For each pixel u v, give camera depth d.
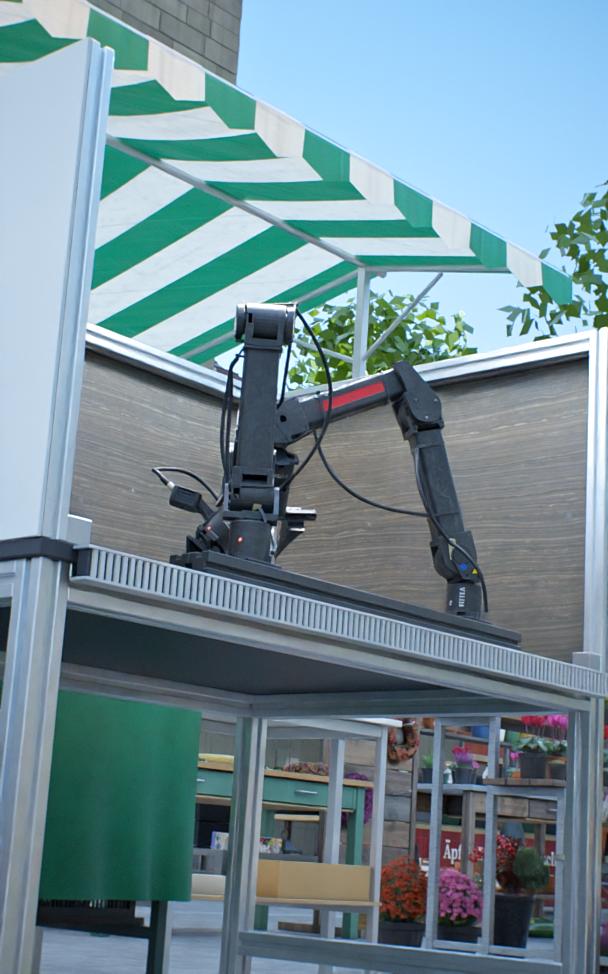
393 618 2.435
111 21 3.428
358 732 4.558
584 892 2.771
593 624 2.909
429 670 2.488
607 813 5.338
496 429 3.194
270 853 4.543
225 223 4.902
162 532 3.327
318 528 3.463
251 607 2.132
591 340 3.037
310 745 16.690
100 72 2.075
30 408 1.967
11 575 1.962
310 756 16.671
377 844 4.562
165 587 2.015
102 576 1.935
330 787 4.800
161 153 4.454
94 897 3.501
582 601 2.971
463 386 3.275
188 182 4.613
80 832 3.502
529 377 3.167
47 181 2.049
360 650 2.380
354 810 8.115
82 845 3.498
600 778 2.843
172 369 3.346
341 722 4.507
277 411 2.616
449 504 2.654
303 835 16.456
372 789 8.695
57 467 1.939
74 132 2.032
